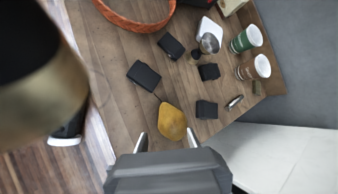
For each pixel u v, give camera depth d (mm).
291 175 224
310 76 333
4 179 675
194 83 318
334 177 182
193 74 321
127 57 256
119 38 255
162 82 280
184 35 330
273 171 253
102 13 233
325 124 329
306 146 274
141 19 284
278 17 358
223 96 355
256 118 537
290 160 259
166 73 288
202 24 337
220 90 354
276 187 217
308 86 344
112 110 228
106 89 229
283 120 437
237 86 390
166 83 284
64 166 827
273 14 366
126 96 243
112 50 245
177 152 106
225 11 388
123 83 244
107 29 247
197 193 72
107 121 221
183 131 220
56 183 790
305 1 291
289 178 221
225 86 366
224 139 469
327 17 266
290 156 270
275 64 400
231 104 347
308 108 359
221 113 341
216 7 406
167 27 311
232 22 439
